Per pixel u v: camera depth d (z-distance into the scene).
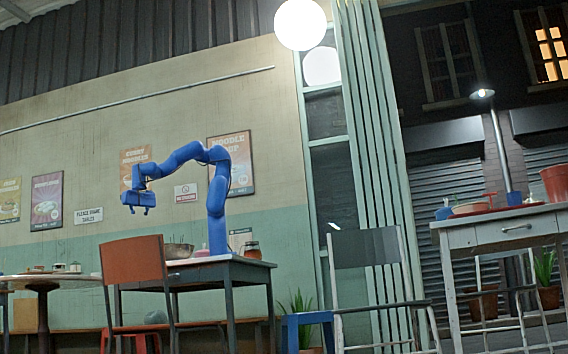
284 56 4.028
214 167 3.959
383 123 3.360
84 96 4.492
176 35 4.409
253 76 4.061
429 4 3.867
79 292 4.058
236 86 4.082
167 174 2.775
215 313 3.709
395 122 3.352
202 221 3.899
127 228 4.064
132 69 4.407
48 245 4.245
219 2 4.367
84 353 3.924
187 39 4.367
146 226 4.020
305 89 3.939
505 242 2.224
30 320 3.888
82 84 4.531
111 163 4.245
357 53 3.534
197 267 2.489
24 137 4.593
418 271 3.103
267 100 3.980
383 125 3.357
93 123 4.393
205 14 4.377
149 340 3.741
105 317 3.943
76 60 4.673
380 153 3.308
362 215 3.250
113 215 4.127
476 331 2.709
